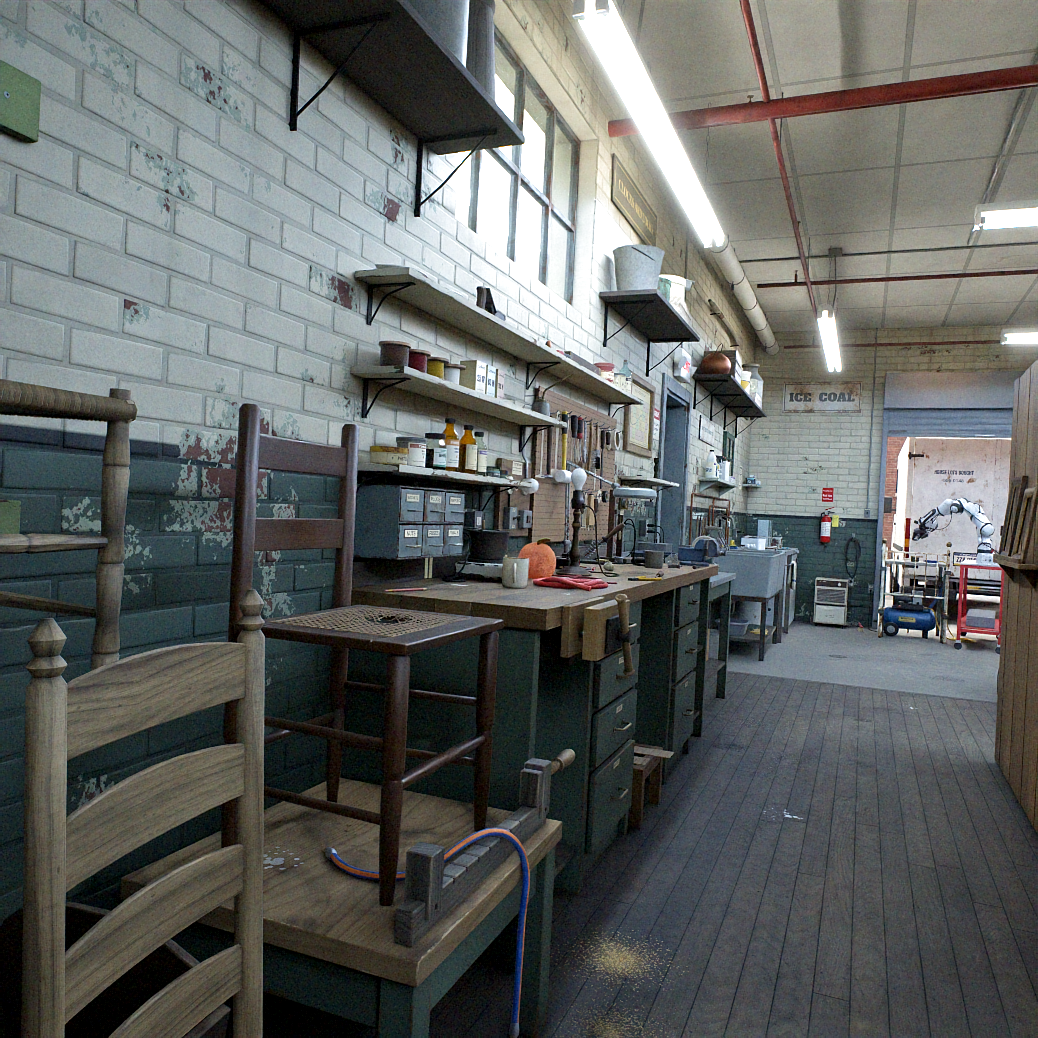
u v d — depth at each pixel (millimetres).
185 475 1760
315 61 2091
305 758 2192
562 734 2547
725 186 5745
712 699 5352
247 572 1593
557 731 2553
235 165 1851
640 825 3067
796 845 2993
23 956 704
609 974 2092
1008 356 9115
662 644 3604
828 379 9806
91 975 775
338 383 2246
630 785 2961
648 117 3504
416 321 2613
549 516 3728
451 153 2662
